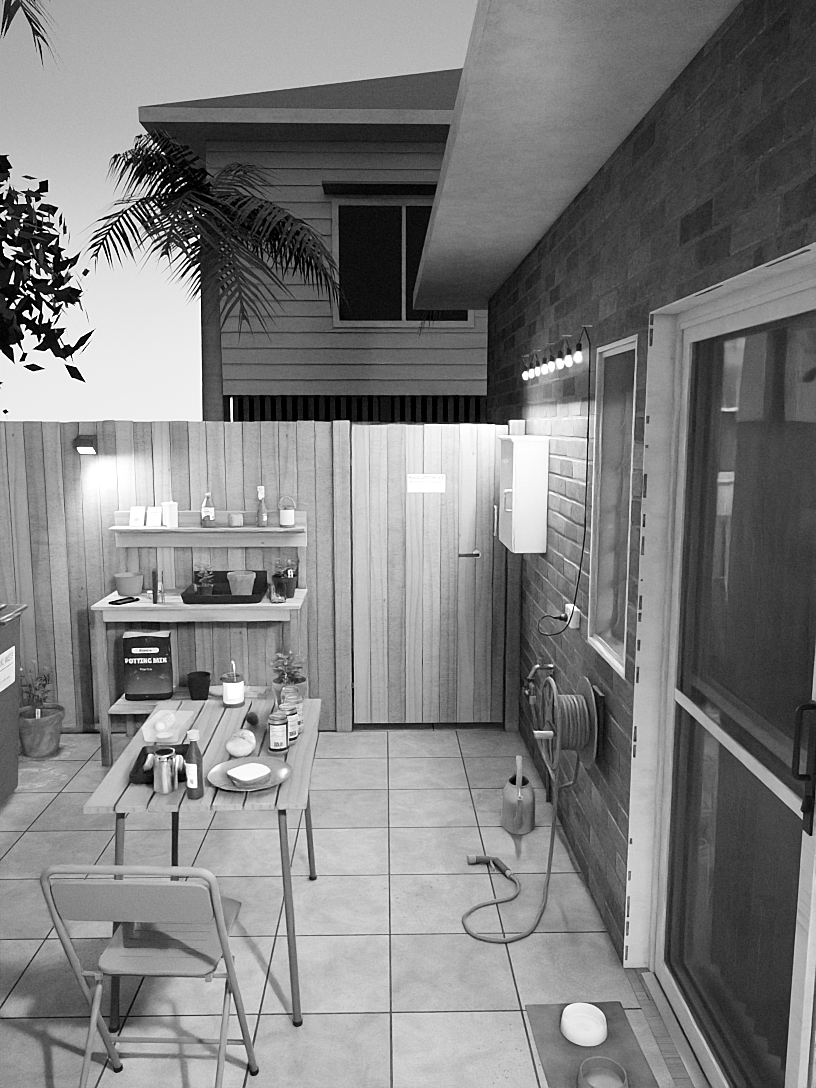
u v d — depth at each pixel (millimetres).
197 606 4330
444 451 4746
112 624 4842
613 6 1897
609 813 2983
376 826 3789
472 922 3058
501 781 4267
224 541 4735
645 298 2564
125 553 4733
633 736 2694
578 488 3453
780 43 1683
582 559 3385
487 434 4738
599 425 3160
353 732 4947
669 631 2618
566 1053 2419
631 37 2048
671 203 2323
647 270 2544
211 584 4494
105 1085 2303
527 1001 2640
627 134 2733
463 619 4883
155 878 3354
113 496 4741
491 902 3167
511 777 3838
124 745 4745
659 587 2629
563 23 1977
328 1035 2493
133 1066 2371
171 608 4329
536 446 4046
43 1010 2598
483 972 2779
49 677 4626
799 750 1725
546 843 3637
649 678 2669
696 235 2142
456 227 4022
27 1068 2364
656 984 2715
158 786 2429
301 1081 2318
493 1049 2437
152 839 3669
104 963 2089
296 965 2519
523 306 4784
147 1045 2452
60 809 3955
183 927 2239
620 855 2853
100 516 4755
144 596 4570
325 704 4937
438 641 4898
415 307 6766
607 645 3069
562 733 3005
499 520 4548
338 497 4754
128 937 2195
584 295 3334
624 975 2765
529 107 2501
